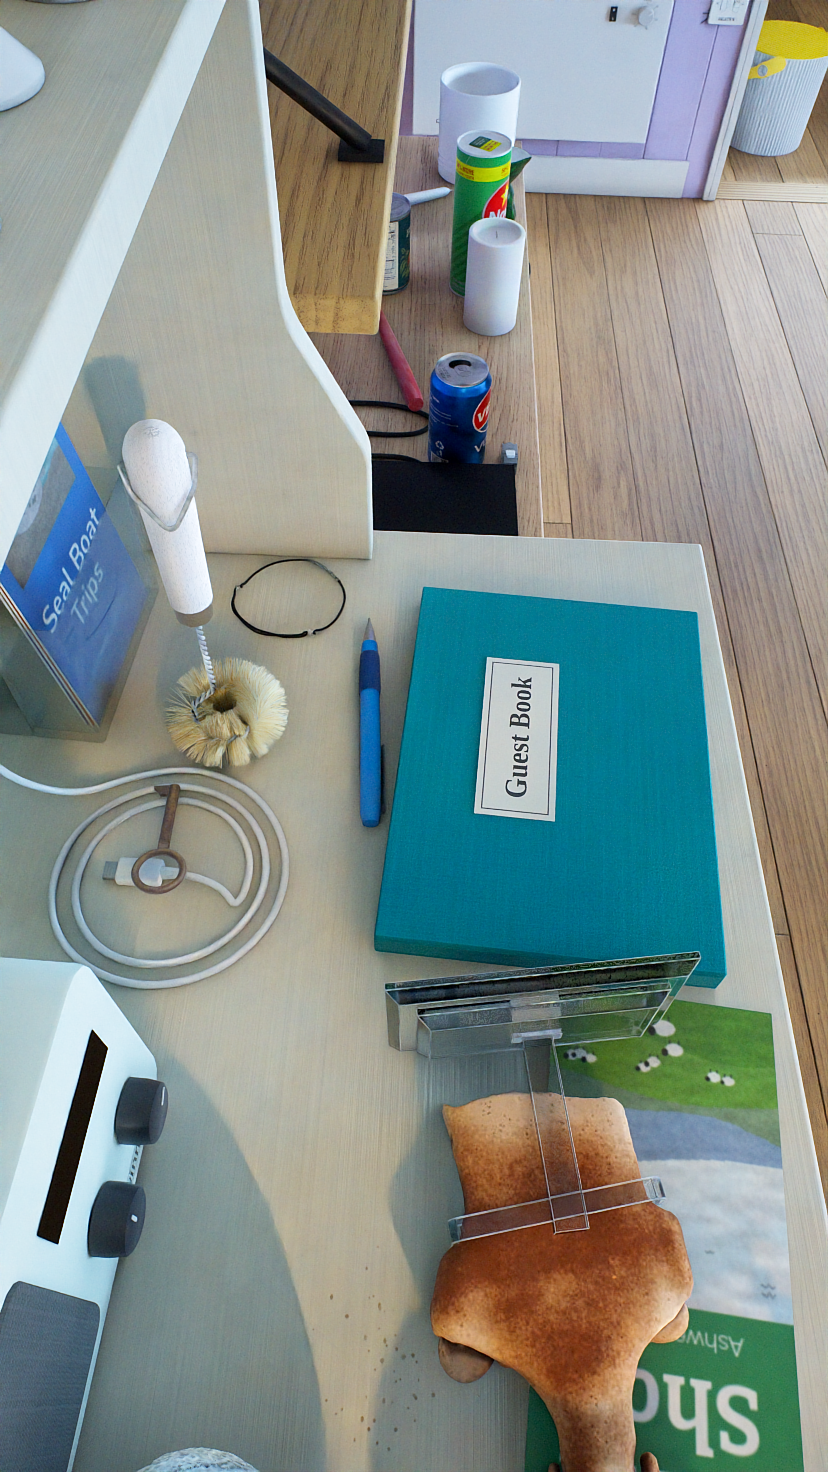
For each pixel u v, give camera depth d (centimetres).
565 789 47.8
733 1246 37.8
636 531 187.4
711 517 190.1
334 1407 34.7
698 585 58.4
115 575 52.7
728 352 222.1
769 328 228.0
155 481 37.6
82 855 46.8
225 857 47.2
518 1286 34.7
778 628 173.7
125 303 45.5
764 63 259.5
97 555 50.6
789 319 230.3
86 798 49.0
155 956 44.2
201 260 43.6
